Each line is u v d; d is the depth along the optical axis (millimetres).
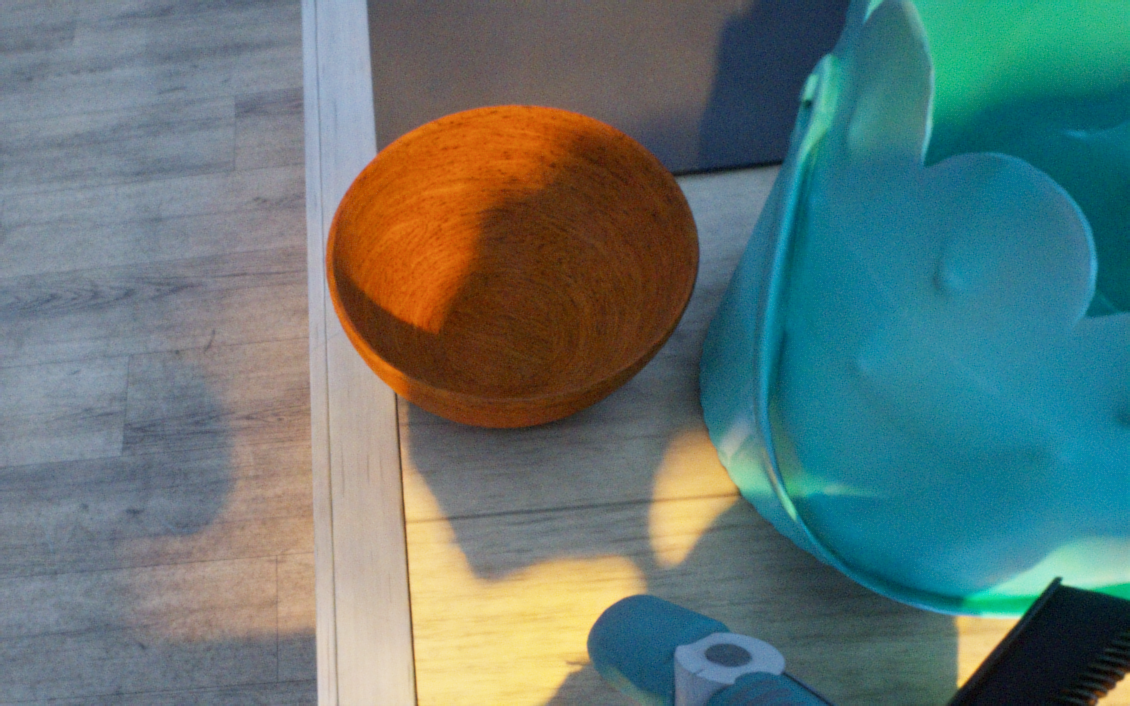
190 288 1274
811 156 138
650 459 221
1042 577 161
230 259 1288
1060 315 103
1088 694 97
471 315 233
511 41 278
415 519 220
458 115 201
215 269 1284
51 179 1385
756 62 265
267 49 1452
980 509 144
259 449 1159
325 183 266
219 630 1067
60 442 1193
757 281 173
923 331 124
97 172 1381
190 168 1366
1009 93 194
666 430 223
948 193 108
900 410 139
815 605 202
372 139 271
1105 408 108
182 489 1147
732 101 260
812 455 172
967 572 171
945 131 205
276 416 1177
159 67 1460
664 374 230
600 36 275
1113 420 108
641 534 213
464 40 280
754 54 266
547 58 274
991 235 104
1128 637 102
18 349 1261
